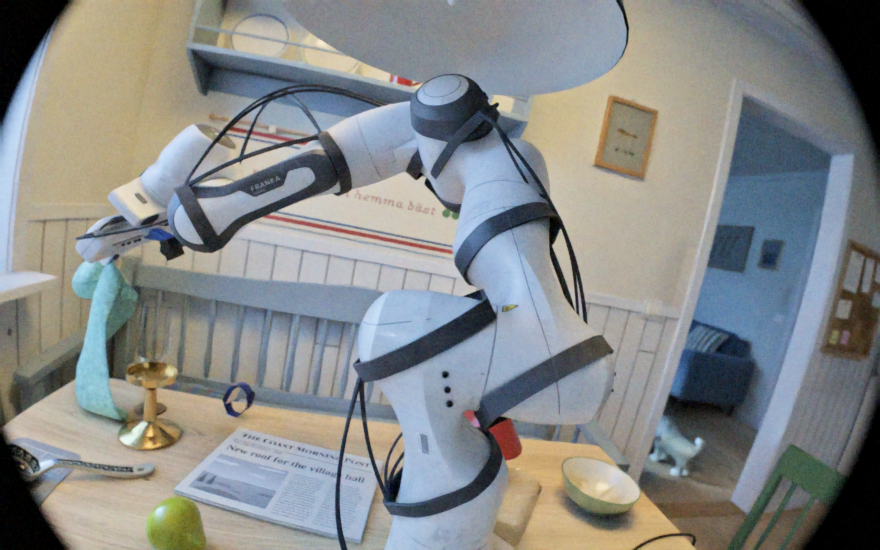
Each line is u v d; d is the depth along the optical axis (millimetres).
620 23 358
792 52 1566
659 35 1473
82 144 1022
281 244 1404
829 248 1802
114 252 611
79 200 1063
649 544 618
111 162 1178
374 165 603
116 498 482
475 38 557
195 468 583
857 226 1769
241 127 1323
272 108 1334
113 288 658
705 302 4282
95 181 1119
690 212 1607
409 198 1438
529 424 1582
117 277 663
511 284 402
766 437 1965
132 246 658
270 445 693
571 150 1498
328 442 758
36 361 898
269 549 479
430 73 596
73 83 915
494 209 432
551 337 358
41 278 845
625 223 1574
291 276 1432
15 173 785
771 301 3464
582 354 352
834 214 1790
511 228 417
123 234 583
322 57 1303
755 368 3501
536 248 415
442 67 590
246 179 539
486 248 417
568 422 370
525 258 399
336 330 1484
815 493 714
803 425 1914
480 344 351
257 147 1341
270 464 641
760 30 1527
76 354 1071
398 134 585
